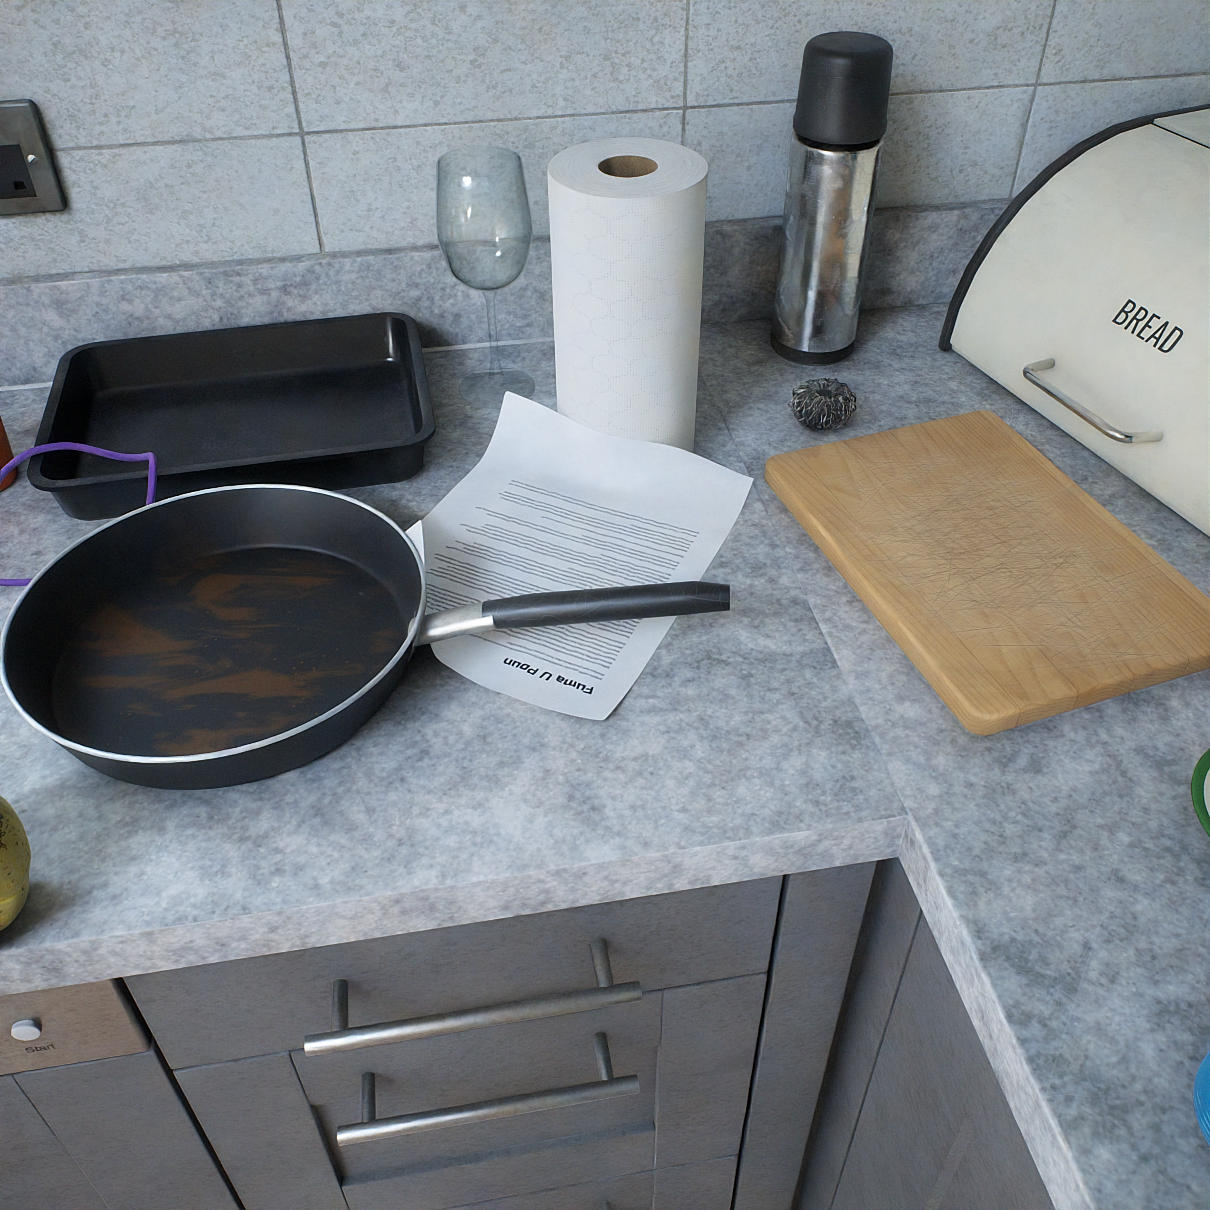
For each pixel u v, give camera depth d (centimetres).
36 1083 71.6
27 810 66.2
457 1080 82.3
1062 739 69.8
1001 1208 65.4
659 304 80.4
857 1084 87.7
